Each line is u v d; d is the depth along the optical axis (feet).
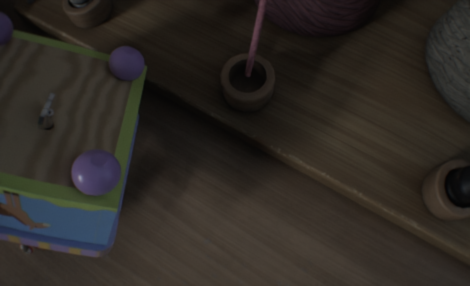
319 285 0.600
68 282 0.619
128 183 0.682
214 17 0.742
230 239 0.635
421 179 0.599
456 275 0.588
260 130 0.645
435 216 0.570
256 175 0.675
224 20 0.738
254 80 0.665
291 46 0.707
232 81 0.666
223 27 0.732
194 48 0.717
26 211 0.414
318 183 0.664
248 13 0.742
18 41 0.515
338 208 0.646
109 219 0.438
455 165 0.545
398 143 0.624
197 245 0.634
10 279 0.622
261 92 0.608
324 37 0.711
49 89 0.484
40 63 0.507
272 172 0.676
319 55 0.697
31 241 0.464
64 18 0.766
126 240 0.643
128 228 0.651
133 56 0.539
